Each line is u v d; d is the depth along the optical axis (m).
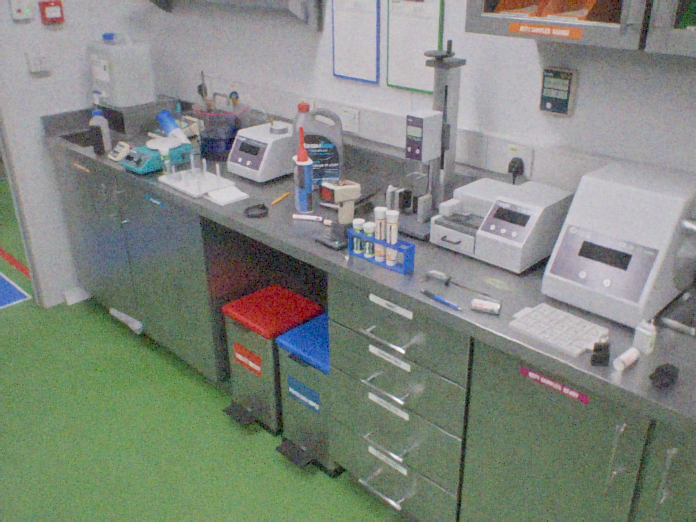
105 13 3.245
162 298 2.820
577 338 1.531
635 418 1.406
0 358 3.072
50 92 3.173
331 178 2.417
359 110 2.510
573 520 1.612
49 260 3.414
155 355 3.081
